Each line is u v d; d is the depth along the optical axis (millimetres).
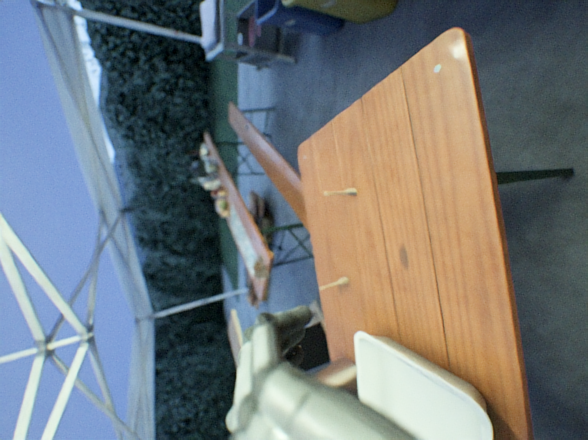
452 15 989
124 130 5070
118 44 4218
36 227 1881
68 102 2152
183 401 6108
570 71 722
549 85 769
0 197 1592
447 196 427
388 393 628
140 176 5426
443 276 455
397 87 485
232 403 6352
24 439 919
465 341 433
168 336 7791
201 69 5410
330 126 696
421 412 539
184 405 5989
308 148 819
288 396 79
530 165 842
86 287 2500
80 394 2094
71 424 1880
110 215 2771
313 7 1237
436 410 502
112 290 3002
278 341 109
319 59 1829
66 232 2200
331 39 1676
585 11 675
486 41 901
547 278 842
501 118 897
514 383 371
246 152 3790
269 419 80
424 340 511
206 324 8264
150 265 7119
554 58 749
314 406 76
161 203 5770
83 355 1268
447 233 437
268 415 80
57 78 2040
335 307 807
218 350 7758
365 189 607
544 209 825
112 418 1773
